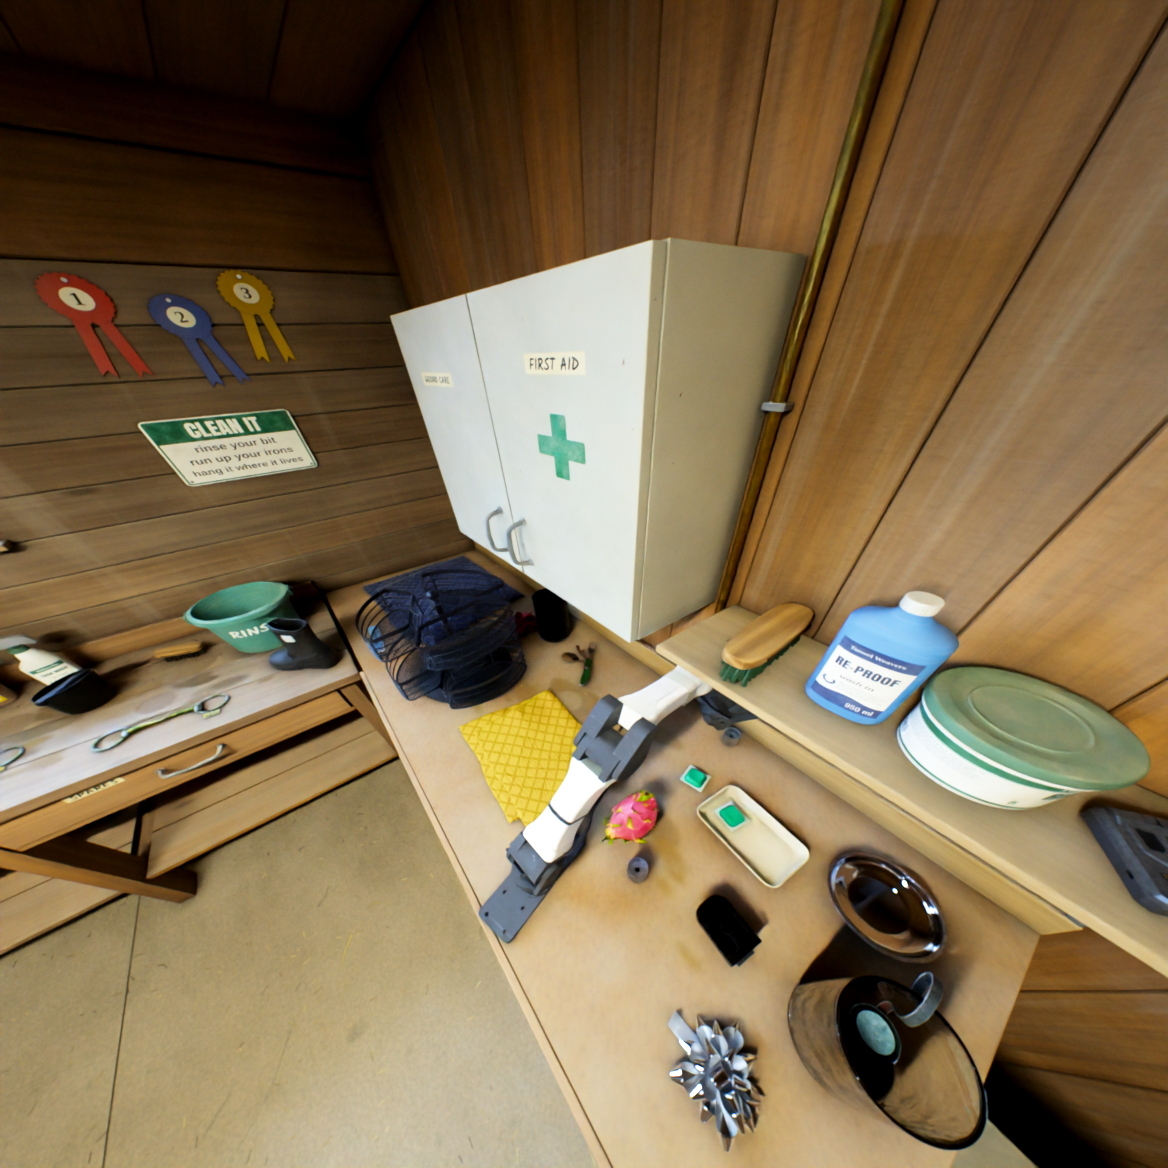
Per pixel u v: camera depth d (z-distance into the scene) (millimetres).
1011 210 317
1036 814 410
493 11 559
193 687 1127
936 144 329
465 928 1222
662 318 369
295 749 1569
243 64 745
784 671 601
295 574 1457
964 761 402
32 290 835
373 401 1293
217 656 1243
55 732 1007
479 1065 985
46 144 758
